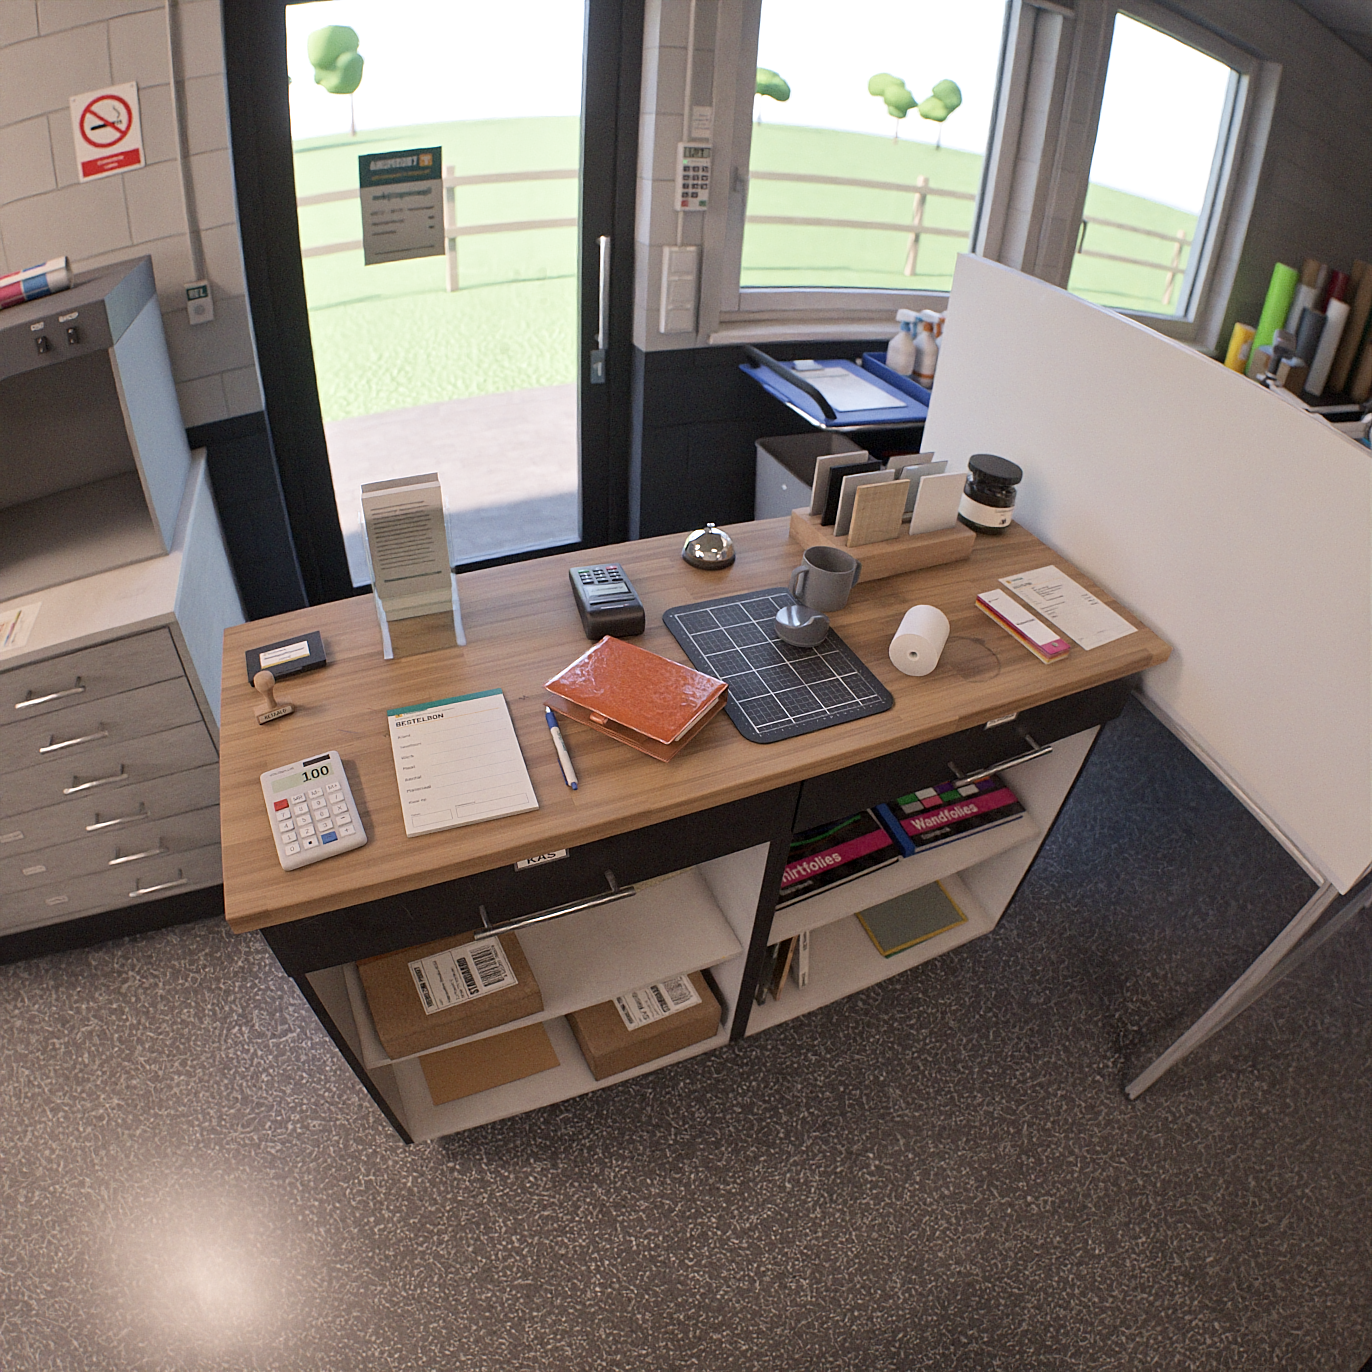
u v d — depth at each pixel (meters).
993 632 1.221
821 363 2.234
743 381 2.291
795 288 2.257
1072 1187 1.420
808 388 1.856
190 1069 1.487
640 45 1.611
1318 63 2.109
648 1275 1.291
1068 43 1.831
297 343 1.799
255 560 2.008
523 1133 1.495
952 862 1.530
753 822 1.076
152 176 1.289
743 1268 1.310
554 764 0.962
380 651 1.100
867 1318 1.232
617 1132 1.514
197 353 1.601
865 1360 1.168
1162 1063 1.458
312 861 0.822
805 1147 1.507
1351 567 0.913
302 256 1.663
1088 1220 1.360
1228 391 1.030
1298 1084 1.553
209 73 1.199
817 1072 1.638
